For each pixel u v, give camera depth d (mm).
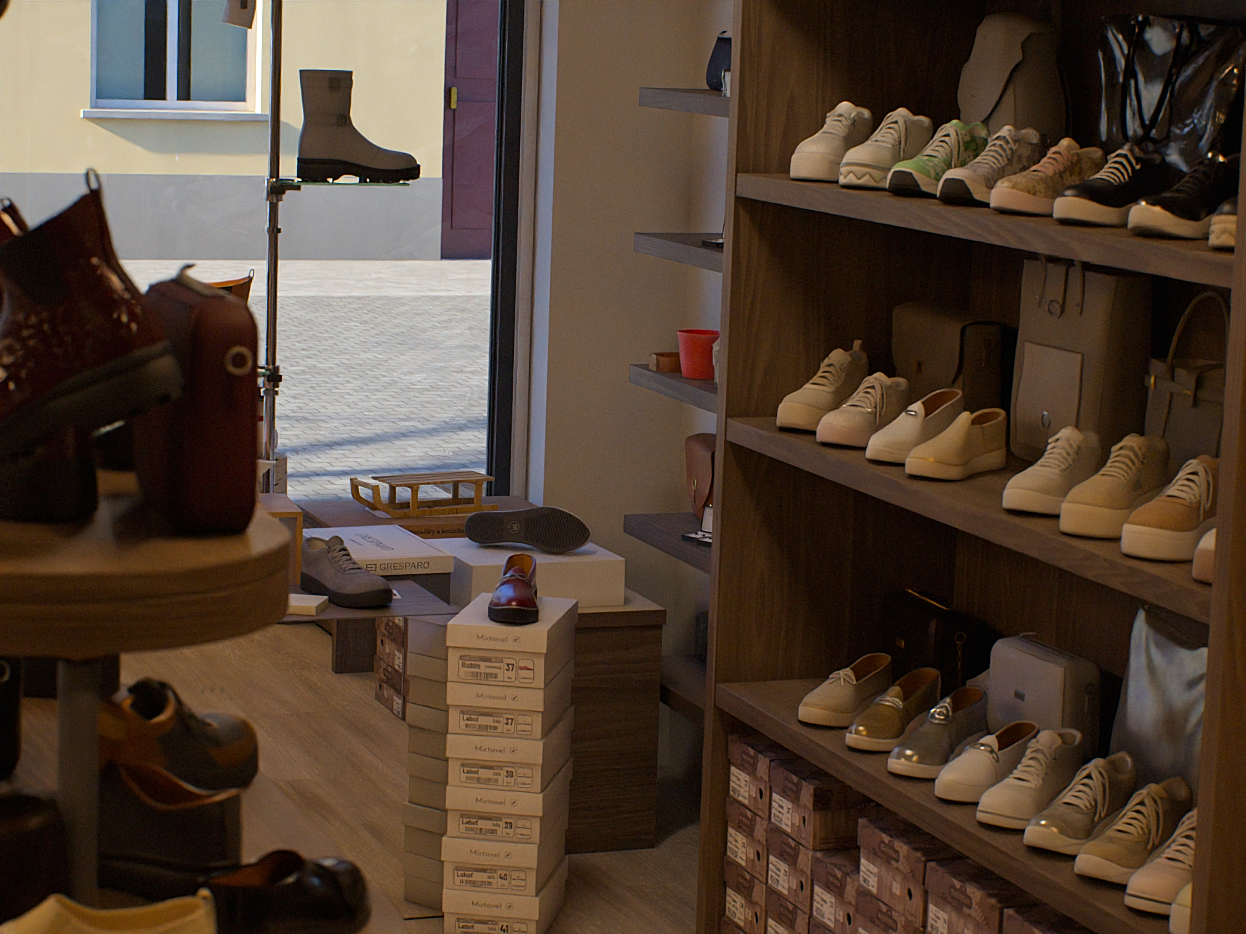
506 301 6882
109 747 2753
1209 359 4737
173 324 2456
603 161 6731
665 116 6766
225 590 2369
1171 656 4583
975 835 4498
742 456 5380
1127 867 4241
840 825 5140
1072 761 4644
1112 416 4761
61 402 2347
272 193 6189
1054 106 4976
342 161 6230
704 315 6752
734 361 5345
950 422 4994
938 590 5564
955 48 5402
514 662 5564
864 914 4905
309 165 6214
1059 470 4465
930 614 5287
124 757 2756
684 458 6883
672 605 6963
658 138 6769
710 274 6714
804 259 5362
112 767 2567
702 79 6732
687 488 6541
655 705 6280
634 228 6782
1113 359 4744
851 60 5334
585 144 6709
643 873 6148
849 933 4993
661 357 6396
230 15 6117
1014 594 5355
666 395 6304
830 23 5308
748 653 5446
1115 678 5031
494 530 6292
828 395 5221
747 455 5383
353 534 6285
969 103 5060
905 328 5348
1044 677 4917
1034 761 4609
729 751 5446
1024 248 4316
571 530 6256
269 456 6302
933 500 4603
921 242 5439
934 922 4670
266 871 2461
